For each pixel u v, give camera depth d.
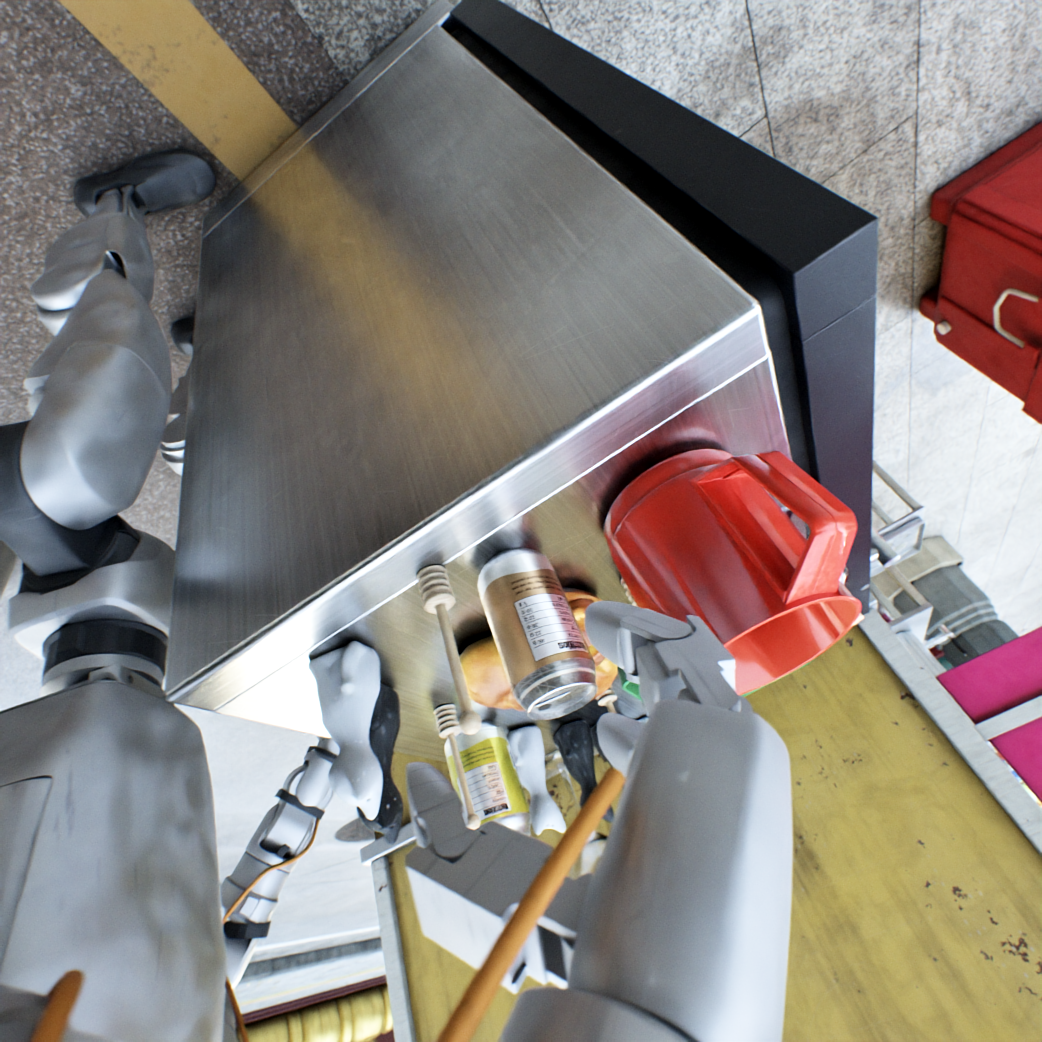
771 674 0.362
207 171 0.865
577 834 0.119
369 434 0.405
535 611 0.340
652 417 0.326
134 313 0.568
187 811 0.423
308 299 0.559
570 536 0.389
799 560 0.268
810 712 0.825
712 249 0.337
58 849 0.321
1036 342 1.263
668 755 0.141
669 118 0.395
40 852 0.315
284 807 0.655
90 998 0.294
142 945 0.329
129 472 0.488
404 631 0.415
